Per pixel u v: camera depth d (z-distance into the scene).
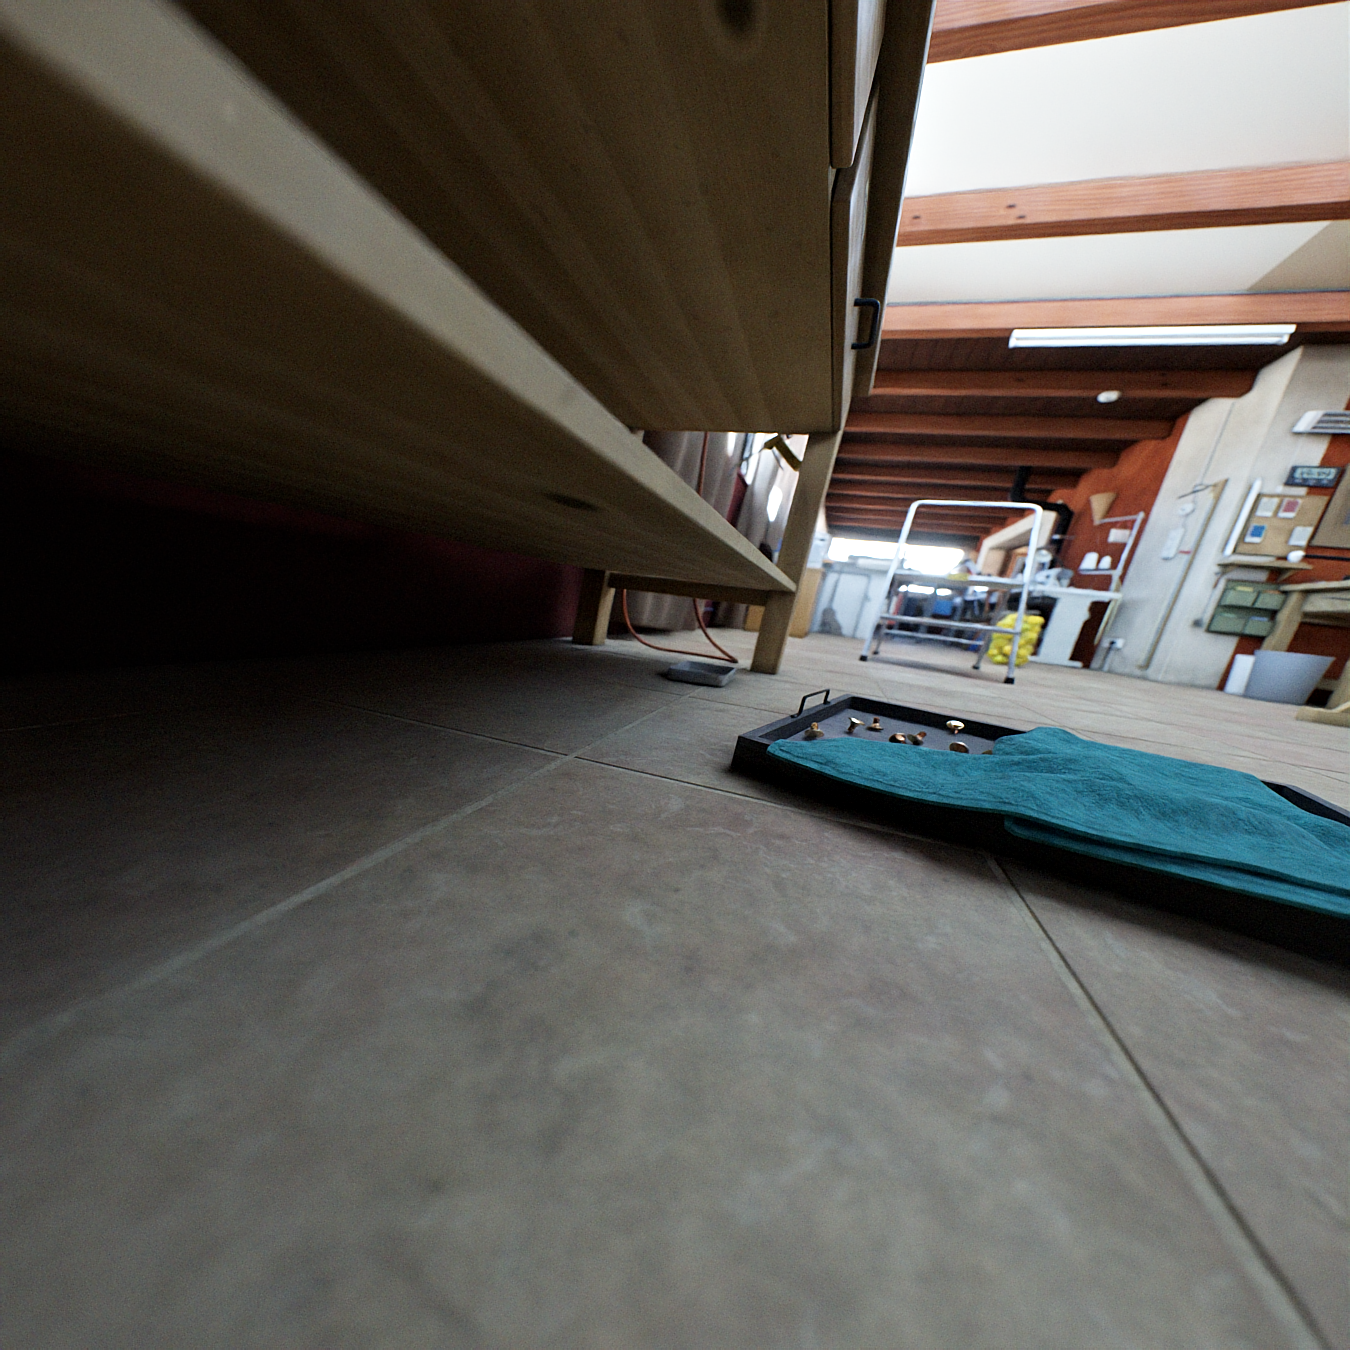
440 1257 0.092
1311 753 0.866
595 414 0.151
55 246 0.079
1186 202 1.771
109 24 0.050
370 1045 0.130
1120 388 3.029
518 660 0.780
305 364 0.115
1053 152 1.763
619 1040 0.141
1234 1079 0.155
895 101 0.406
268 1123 0.110
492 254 0.526
